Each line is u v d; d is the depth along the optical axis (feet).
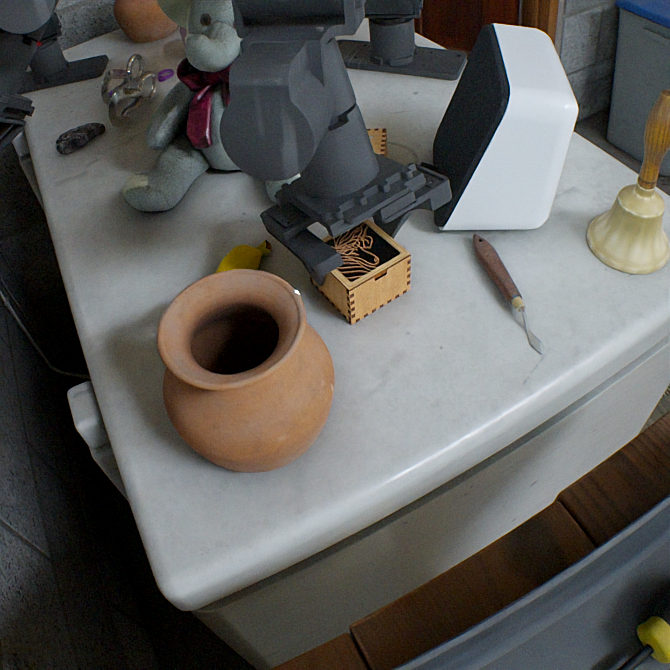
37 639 2.018
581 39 5.650
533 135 1.458
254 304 1.315
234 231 2.029
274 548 1.267
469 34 6.286
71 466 3.869
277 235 1.503
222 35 1.925
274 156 1.118
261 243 1.959
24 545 2.397
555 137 1.444
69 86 3.194
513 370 1.423
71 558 2.926
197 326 1.315
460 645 0.765
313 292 1.760
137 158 2.494
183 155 2.187
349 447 1.385
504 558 1.027
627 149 5.840
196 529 1.317
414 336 1.570
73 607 2.578
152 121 2.242
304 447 1.292
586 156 1.924
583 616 0.892
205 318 1.330
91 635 2.601
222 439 1.215
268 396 1.195
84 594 2.826
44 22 1.475
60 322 5.336
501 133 1.481
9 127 1.858
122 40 3.515
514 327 1.512
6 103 1.644
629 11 4.934
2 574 2.039
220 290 1.327
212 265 1.934
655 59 4.926
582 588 0.905
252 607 1.459
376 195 1.340
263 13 1.195
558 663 0.848
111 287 1.961
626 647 0.826
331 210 1.331
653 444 1.094
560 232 1.707
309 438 1.270
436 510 1.530
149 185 2.075
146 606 3.755
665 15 4.582
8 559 2.163
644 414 2.003
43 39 3.111
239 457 1.227
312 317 1.694
